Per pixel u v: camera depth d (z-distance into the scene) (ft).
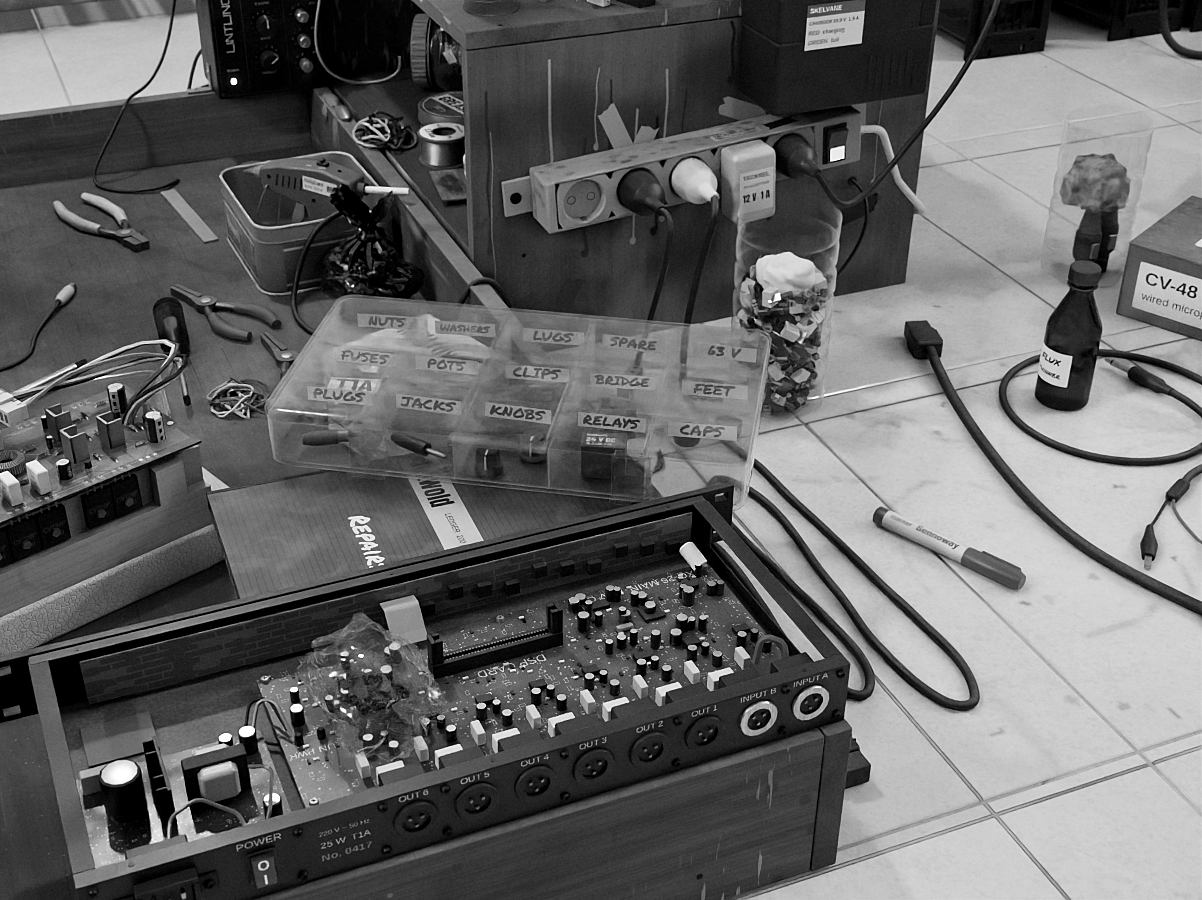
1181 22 8.349
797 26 4.840
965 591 4.296
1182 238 5.547
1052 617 4.204
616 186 4.996
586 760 3.018
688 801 3.172
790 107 4.974
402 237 5.559
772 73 4.912
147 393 4.028
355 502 3.928
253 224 5.344
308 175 5.514
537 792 3.017
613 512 3.630
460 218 5.347
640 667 3.321
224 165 6.420
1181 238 5.547
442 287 5.213
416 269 5.266
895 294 5.780
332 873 2.909
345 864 2.910
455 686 3.303
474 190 4.980
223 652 3.336
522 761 2.961
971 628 4.163
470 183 4.970
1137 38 8.268
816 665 3.189
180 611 3.996
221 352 5.119
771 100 4.953
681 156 5.034
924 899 3.391
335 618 3.408
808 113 5.235
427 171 5.684
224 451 4.623
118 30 8.244
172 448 3.950
